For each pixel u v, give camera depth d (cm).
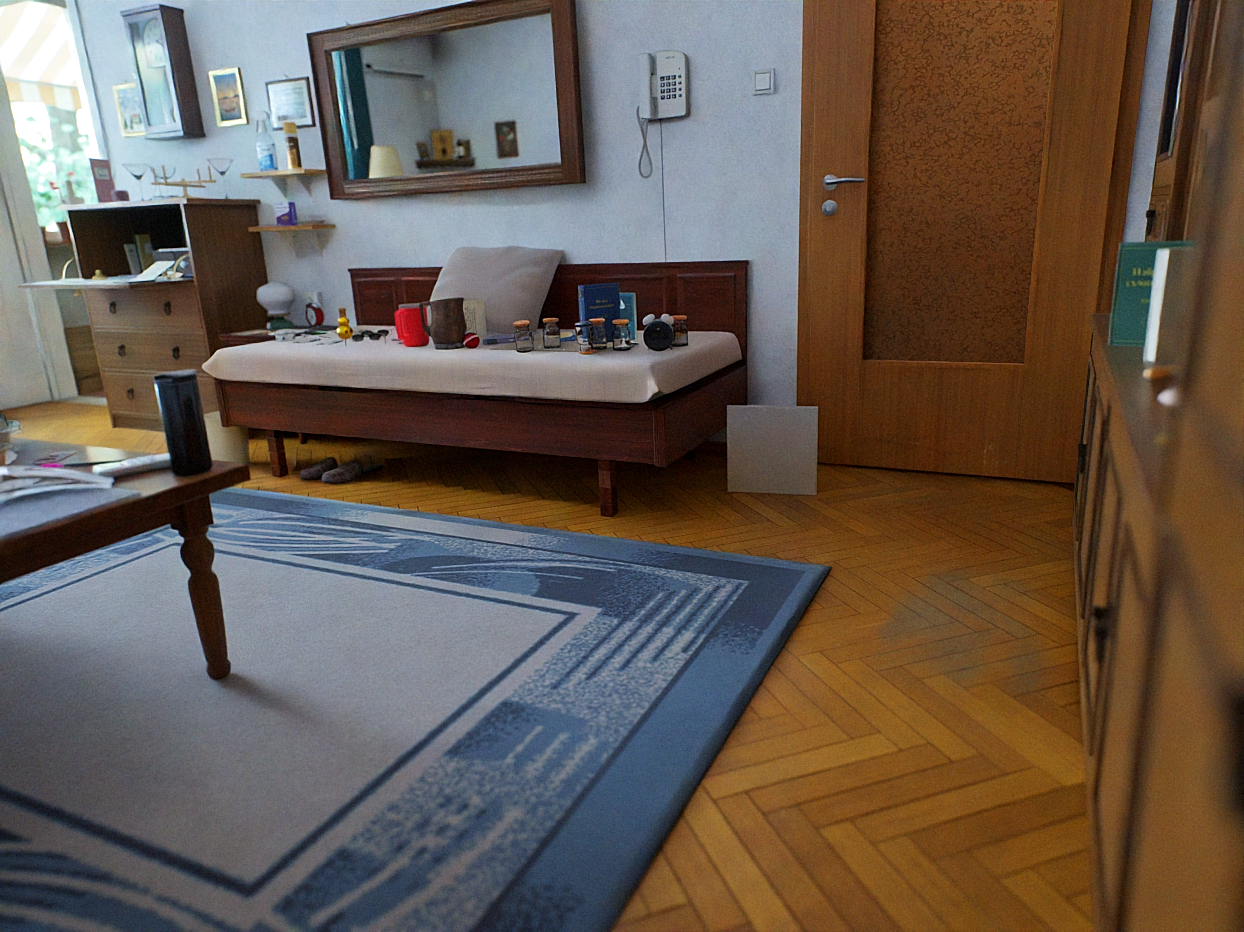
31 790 151.3
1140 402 124.3
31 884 129.3
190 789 149.0
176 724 169.1
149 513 155.9
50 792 150.4
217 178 426.1
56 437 429.9
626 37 318.7
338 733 163.2
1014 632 192.0
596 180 338.4
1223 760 32.4
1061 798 138.3
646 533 262.2
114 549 267.2
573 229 348.2
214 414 362.6
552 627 201.9
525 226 357.6
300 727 165.8
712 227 322.7
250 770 153.3
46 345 523.6
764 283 319.5
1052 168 268.2
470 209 367.1
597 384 262.6
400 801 143.0
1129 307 170.6
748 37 299.9
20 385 510.4
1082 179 265.6
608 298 300.0
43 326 521.0
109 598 230.5
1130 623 94.3
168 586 236.6
